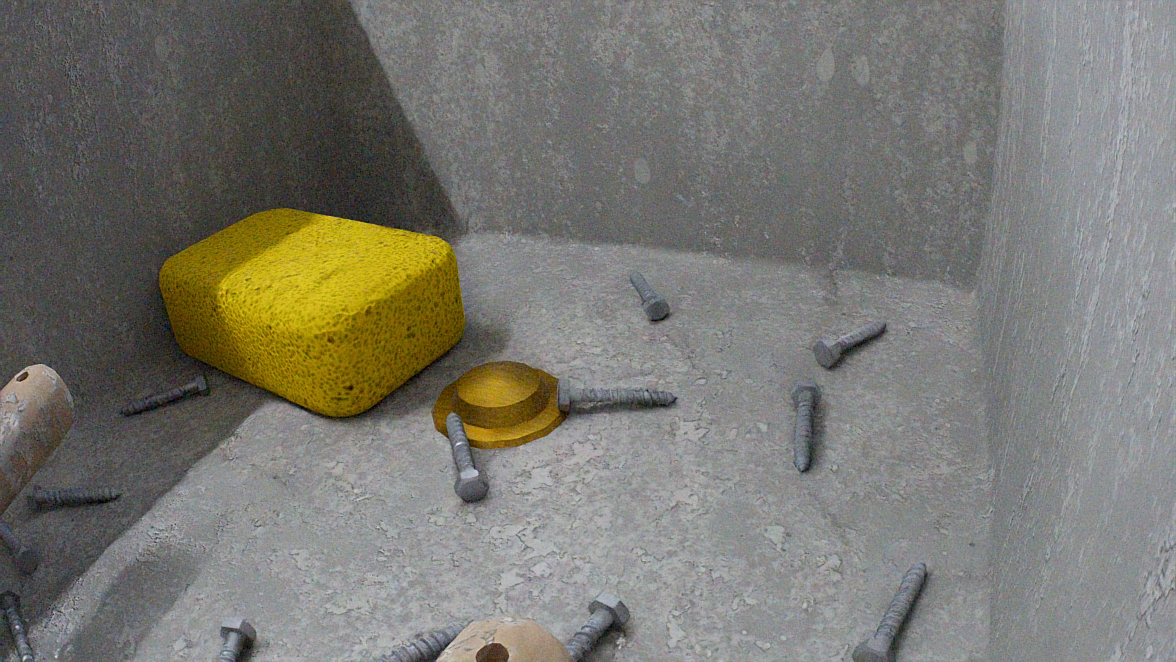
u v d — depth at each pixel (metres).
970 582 0.267
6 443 0.233
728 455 0.345
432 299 0.404
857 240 0.473
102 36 0.364
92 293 0.394
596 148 0.509
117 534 0.313
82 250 0.382
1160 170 0.131
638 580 0.286
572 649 0.250
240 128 0.487
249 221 0.466
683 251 0.520
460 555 0.302
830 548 0.292
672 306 0.465
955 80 0.404
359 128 0.568
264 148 0.512
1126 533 0.128
